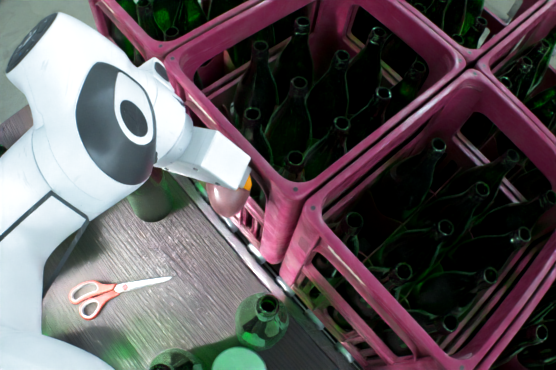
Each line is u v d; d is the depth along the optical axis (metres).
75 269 0.853
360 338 0.741
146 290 0.851
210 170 0.466
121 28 0.726
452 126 0.804
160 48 0.647
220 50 0.717
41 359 0.178
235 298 0.861
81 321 0.812
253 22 0.718
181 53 0.647
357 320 0.678
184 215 0.921
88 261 0.862
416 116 0.636
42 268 0.341
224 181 0.487
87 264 0.859
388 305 0.522
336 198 0.790
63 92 0.309
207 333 0.829
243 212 0.838
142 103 0.355
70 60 0.324
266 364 0.815
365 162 0.600
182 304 0.847
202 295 0.858
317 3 0.844
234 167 0.495
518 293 0.560
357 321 0.677
